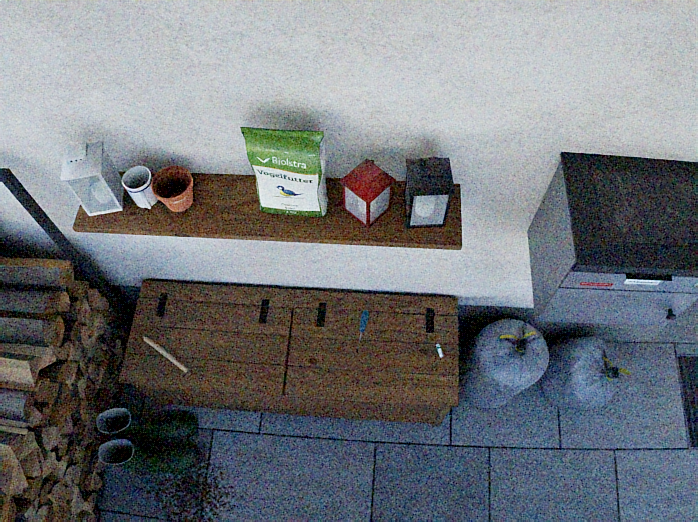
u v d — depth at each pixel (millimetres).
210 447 2384
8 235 2059
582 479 2256
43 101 1386
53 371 1899
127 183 1536
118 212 1572
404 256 1974
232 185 1601
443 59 1194
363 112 1361
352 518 2226
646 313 1526
